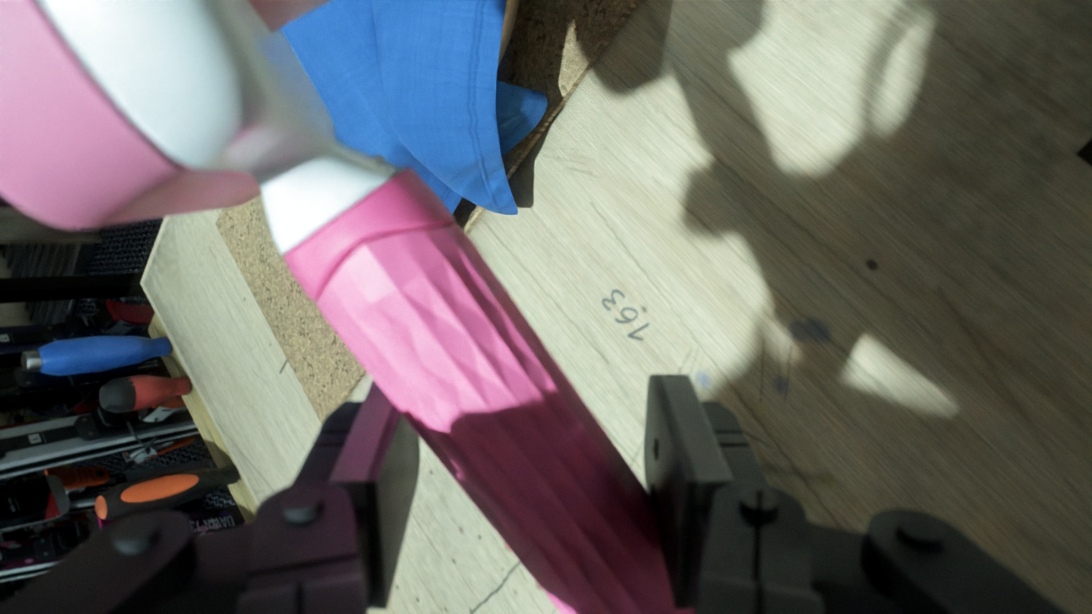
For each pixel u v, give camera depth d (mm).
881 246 326
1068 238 285
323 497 101
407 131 361
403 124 359
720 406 136
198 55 67
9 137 64
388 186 111
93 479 1819
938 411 317
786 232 352
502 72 445
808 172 343
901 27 315
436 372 114
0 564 1626
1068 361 288
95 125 66
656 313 397
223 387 676
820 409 348
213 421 691
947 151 308
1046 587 297
